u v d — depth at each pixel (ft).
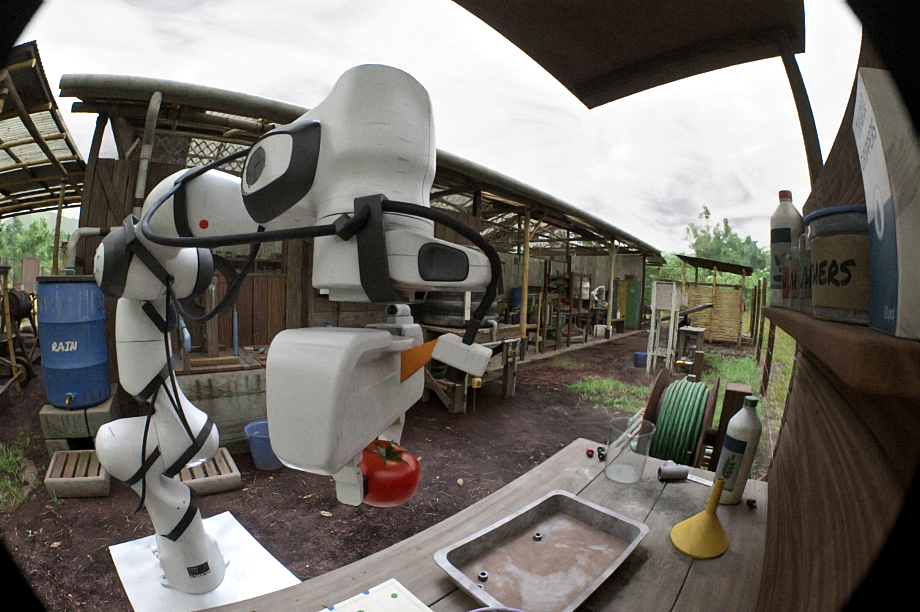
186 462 1.656
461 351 0.762
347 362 0.559
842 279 0.440
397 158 0.742
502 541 1.795
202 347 7.954
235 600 1.607
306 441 0.534
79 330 4.973
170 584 1.491
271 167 0.795
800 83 1.494
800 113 1.571
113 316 6.907
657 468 2.573
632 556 1.565
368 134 0.723
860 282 0.392
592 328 36.902
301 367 0.556
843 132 0.691
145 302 1.543
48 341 4.406
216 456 6.300
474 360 0.757
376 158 0.729
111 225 6.664
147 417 1.498
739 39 1.801
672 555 1.494
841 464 0.635
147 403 7.492
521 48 2.533
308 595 1.283
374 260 0.697
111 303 6.851
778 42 1.524
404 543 1.787
